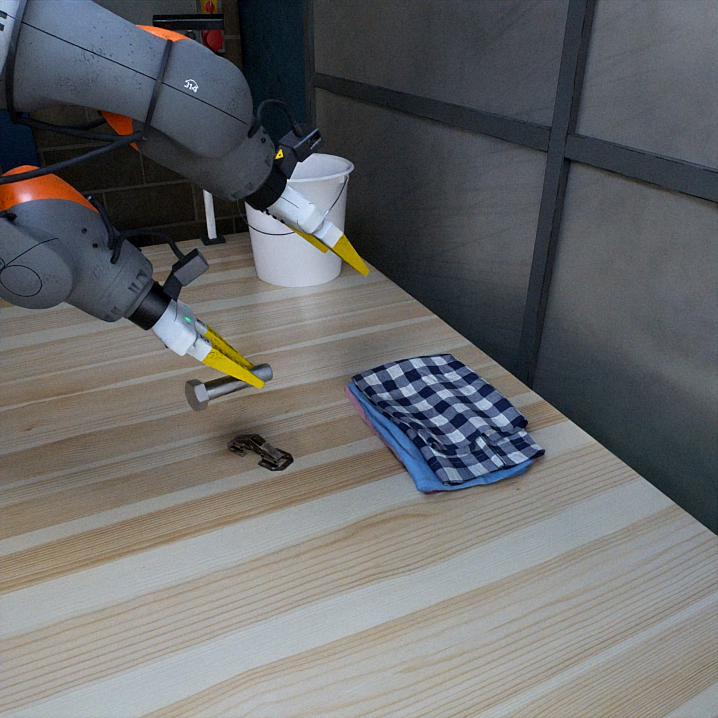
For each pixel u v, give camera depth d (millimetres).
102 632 670
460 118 1288
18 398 1066
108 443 960
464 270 1432
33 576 734
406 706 601
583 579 736
